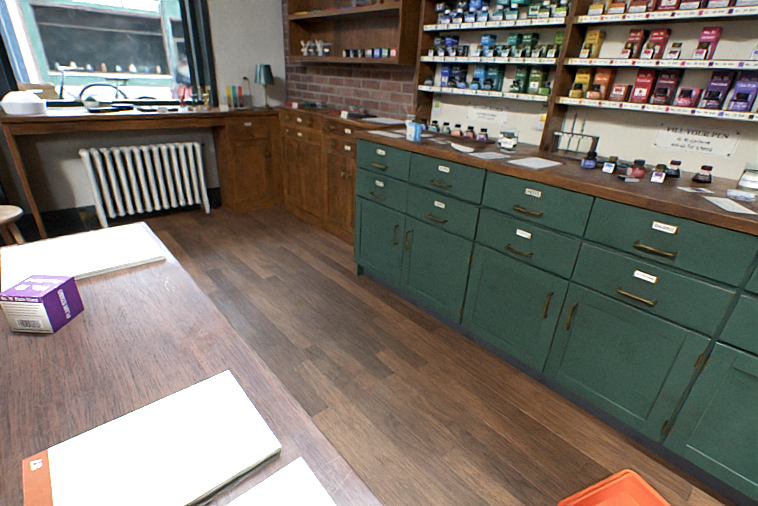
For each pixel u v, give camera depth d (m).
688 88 1.392
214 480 0.379
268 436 0.427
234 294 2.184
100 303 0.670
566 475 1.281
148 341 0.587
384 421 1.442
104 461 0.391
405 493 1.199
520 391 1.616
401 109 2.591
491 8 1.924
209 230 2.999
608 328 1.323
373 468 1.269
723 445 1.153
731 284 1.040
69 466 0.384
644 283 1.199
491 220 1.563
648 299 1.202
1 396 0.479
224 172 3.320
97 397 0.485
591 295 1.333
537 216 1.410
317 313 2.055
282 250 2.739
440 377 1.668
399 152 1.860
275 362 1.699
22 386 0.495
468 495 1.203
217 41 3.104
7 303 0.569
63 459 0.391
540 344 1.535
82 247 0.837
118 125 2.593
